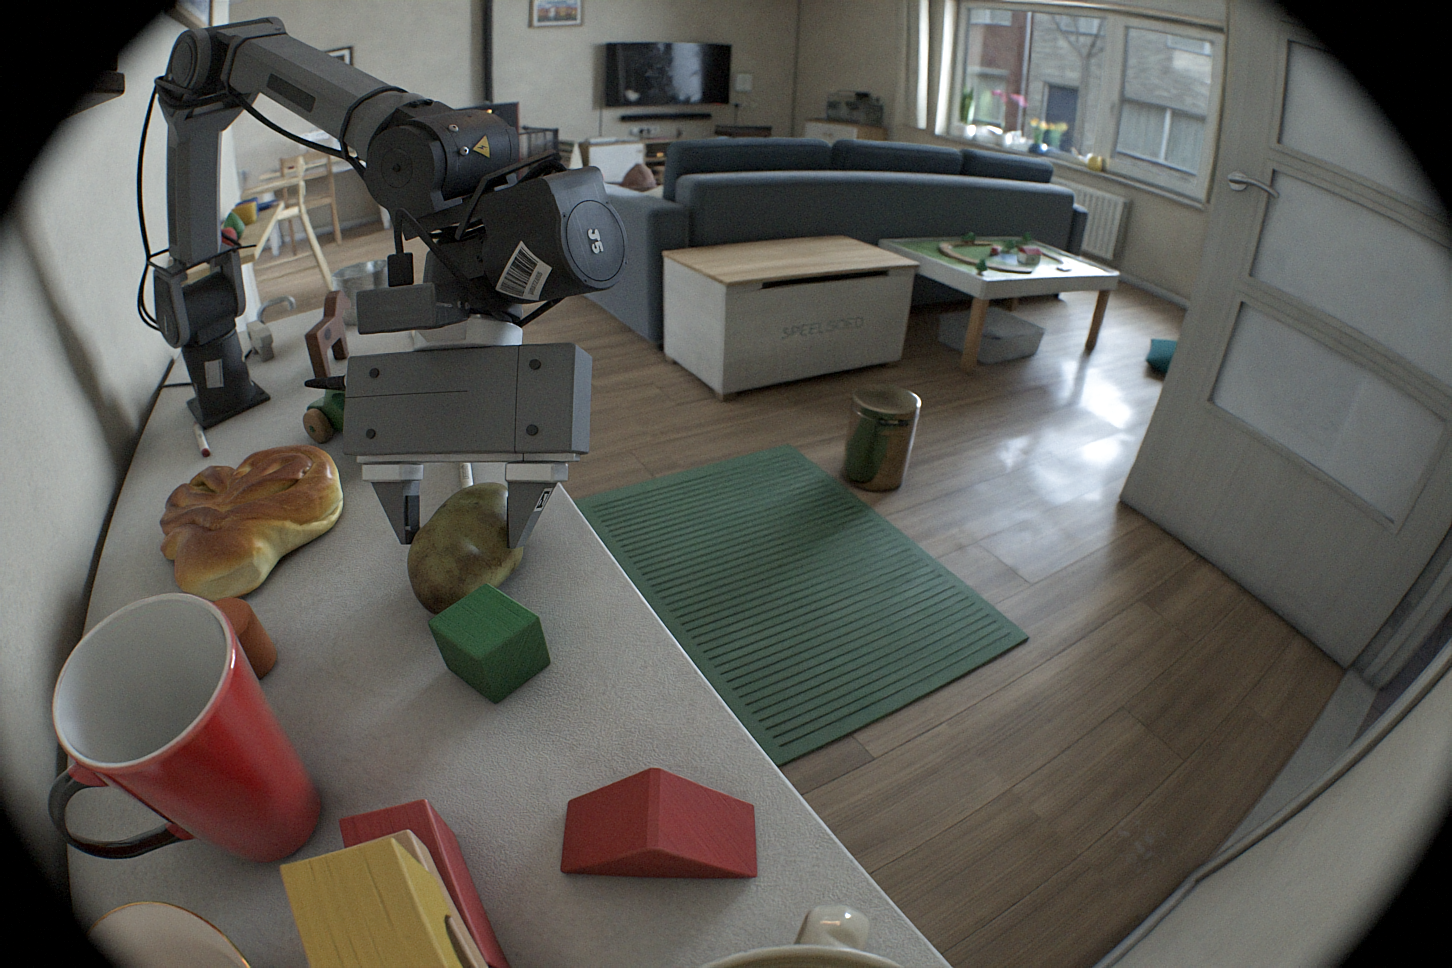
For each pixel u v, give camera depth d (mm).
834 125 5220
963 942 826
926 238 2641
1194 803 989
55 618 302
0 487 260
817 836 269
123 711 202
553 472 360
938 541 1628
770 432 2023
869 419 1660
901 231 2591
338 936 134
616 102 5226
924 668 1292
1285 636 1332
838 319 2184
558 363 350
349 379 355
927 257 2362
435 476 484
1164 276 3696
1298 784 976
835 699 1229
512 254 320
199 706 241
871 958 142
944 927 851
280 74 292
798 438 2000
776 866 257
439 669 338
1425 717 401
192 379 532
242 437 532
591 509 1683
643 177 3110
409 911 145
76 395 404
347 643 347
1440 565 954
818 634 1366
